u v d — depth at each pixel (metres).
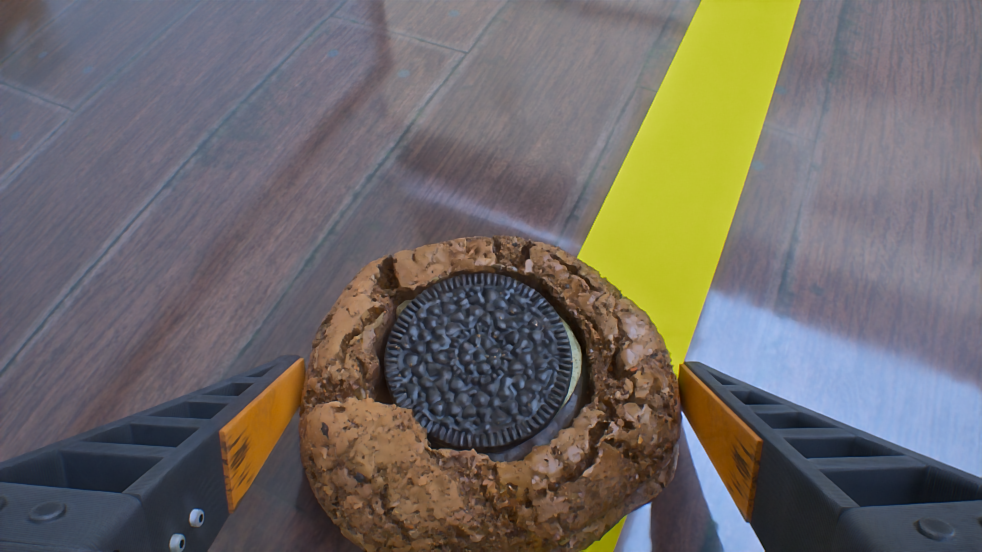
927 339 0.160
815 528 0.081
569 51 0.229
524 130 0.208
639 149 0.201
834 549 0.076
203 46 0.243
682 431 0.151
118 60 0.242
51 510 0.071
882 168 0.193
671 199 0.189
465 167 0.200
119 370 0.166
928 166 0.193
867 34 0.230
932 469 0.087
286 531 0.142
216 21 0.252
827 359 0.159
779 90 0.214
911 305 0.166
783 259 0.176
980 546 0.066
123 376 0.165
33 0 0.274
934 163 0.194
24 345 0.171
